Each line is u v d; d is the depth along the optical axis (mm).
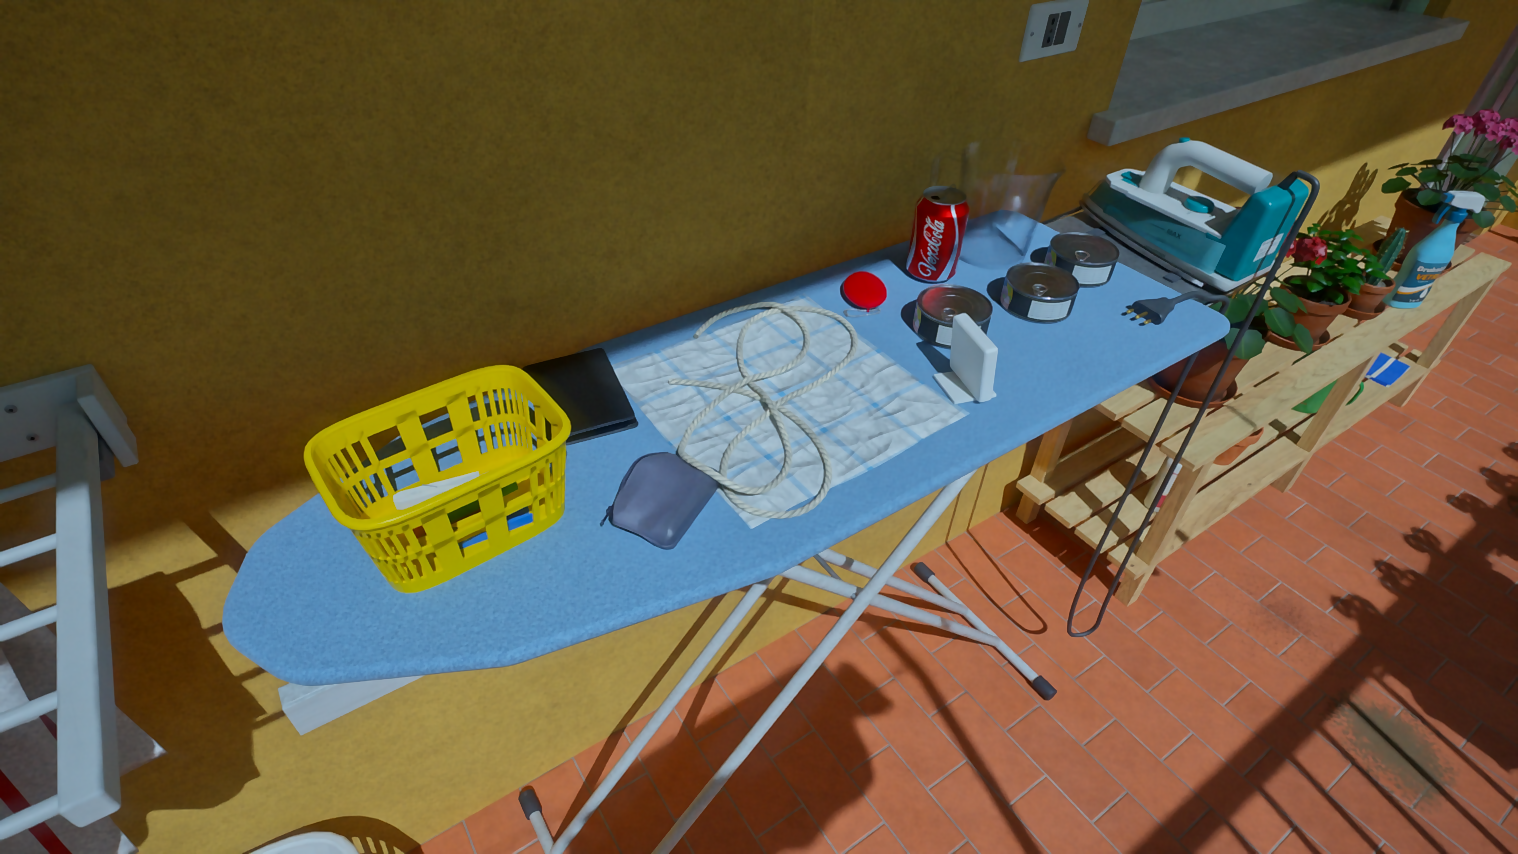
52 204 577
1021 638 1640
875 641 1625
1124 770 1431
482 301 817
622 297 916
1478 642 1664
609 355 878
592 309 901
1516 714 1538
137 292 638
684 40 783
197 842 1014
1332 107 1715
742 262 991
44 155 559
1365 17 1766
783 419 800
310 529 674
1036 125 1172
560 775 1396
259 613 608
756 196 945
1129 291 1012
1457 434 2188
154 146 592
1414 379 2146
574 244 841
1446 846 1345
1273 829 1358
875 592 1058
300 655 582
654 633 1349
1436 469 2075
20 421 630
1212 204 1053
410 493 677
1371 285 1738
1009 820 1358
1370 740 1488
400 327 782
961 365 836
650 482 685
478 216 764
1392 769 1446
